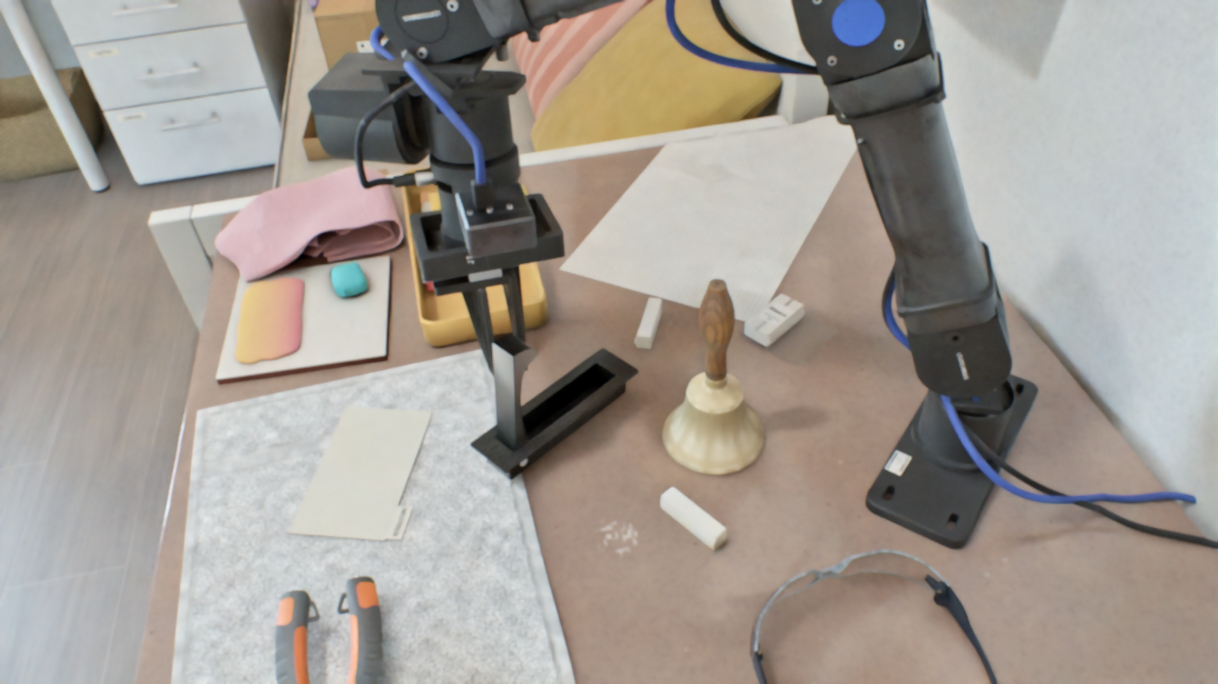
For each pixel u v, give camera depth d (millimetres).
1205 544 631
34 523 1626
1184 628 588
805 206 962
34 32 2166
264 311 857
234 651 603
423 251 610
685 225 946
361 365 811
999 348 601
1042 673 571
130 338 1996
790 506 676
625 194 994
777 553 646
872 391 759
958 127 893
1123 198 680
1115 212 692
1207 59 578
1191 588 610
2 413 1839
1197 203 609
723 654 591
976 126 861
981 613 604
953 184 534
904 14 453
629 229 945
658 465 711
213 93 2318
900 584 623
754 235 928
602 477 705
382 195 941
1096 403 757
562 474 709
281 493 702
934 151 519
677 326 831
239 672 592
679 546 655
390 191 972
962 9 847
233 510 691
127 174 2521
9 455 1752
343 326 840
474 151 525
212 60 2263
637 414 752
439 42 544
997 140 831
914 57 482
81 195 2450
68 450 1755
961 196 543
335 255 927
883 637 595
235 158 2447
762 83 1247
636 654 594
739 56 1281
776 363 789
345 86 577
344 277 866
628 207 975
